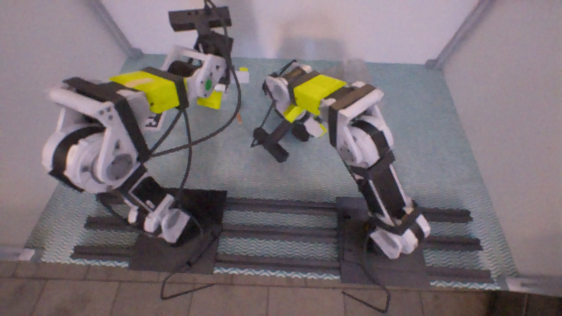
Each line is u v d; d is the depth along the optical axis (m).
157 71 0.340
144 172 0.335
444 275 0.517
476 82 0.692
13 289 1.152
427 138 0.719
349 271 0.511
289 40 0.816
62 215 0.605
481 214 0.607
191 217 0.481
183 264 0.503
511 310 1.013
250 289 1.153
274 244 0.571
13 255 0.529
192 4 0.719
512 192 0.565
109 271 1.190
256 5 0.711
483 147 0.656
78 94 0.246
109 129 0.252
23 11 0.544
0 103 0.509
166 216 0.419
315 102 0.376
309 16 0.733
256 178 0.655
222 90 0.453
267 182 0.649
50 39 0.607
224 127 0.357
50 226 0.591
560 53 0.478
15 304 1.122
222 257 0.530
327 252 0.563
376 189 0.361
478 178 0.656
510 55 0.588
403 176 0.658
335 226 0.592
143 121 0.290
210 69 0.396
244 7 0.718
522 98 0.552
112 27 0.776
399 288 1.155
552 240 0.476
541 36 0.516
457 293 1.145
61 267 1.199
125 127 0.264
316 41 0.813
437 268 0.520
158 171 0.665
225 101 0.790
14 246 0.549
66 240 0.575
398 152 0.695
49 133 0.616
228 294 1.142
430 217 0.574
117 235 0.581
